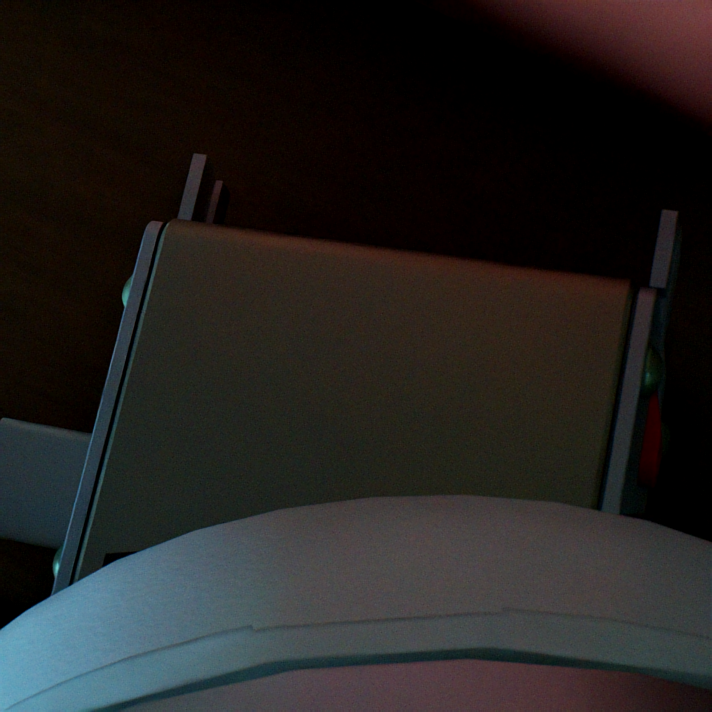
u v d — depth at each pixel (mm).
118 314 227
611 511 172
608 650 74
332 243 190
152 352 191
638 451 182
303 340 187
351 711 70
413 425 180
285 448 183
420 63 226
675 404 203
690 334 205
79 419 223
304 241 191
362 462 180
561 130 218
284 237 192
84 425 223
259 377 187
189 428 187
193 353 190
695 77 195
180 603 115
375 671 73
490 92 222
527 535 116
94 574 128
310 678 73
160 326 192
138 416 189
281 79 231
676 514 198
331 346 186
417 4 229
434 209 219
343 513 123
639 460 184
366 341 185
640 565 113
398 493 178
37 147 239
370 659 75
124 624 115
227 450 185
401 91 226
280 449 183
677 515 198
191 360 190
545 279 182
